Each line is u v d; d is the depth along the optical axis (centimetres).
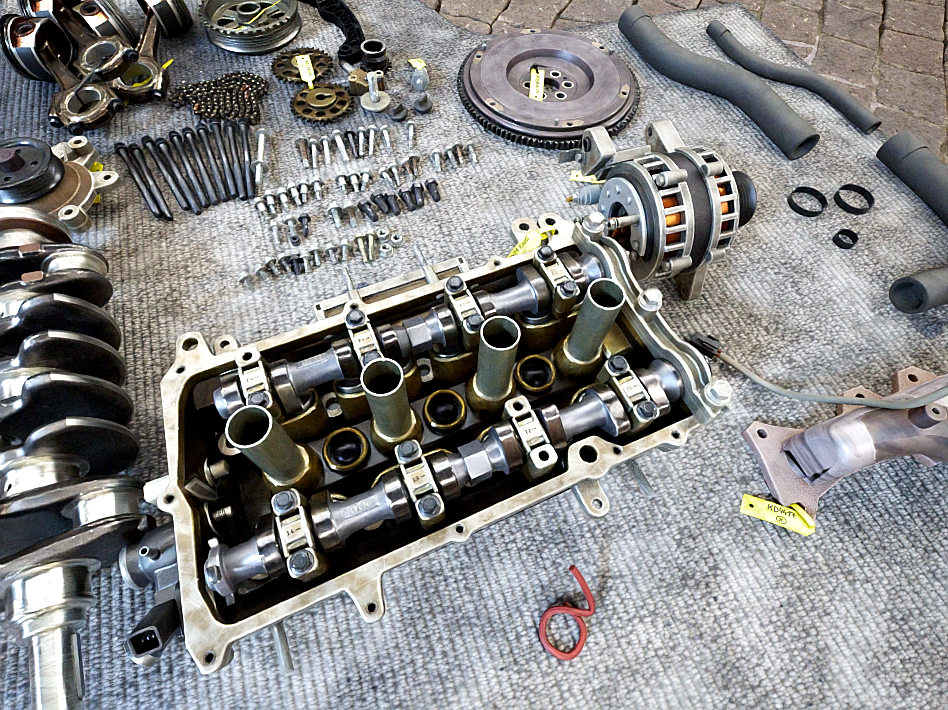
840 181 65.5
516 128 65.4
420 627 39.6
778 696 38.2
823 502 45.3
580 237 43.4
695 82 72.0
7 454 36.3
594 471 34.8
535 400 41.1
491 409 39.0
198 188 59.9
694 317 54.6
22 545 38.7
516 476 36.4
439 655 38.7
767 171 66.0
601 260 41.5
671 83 74.4
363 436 38.1
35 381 37.2
